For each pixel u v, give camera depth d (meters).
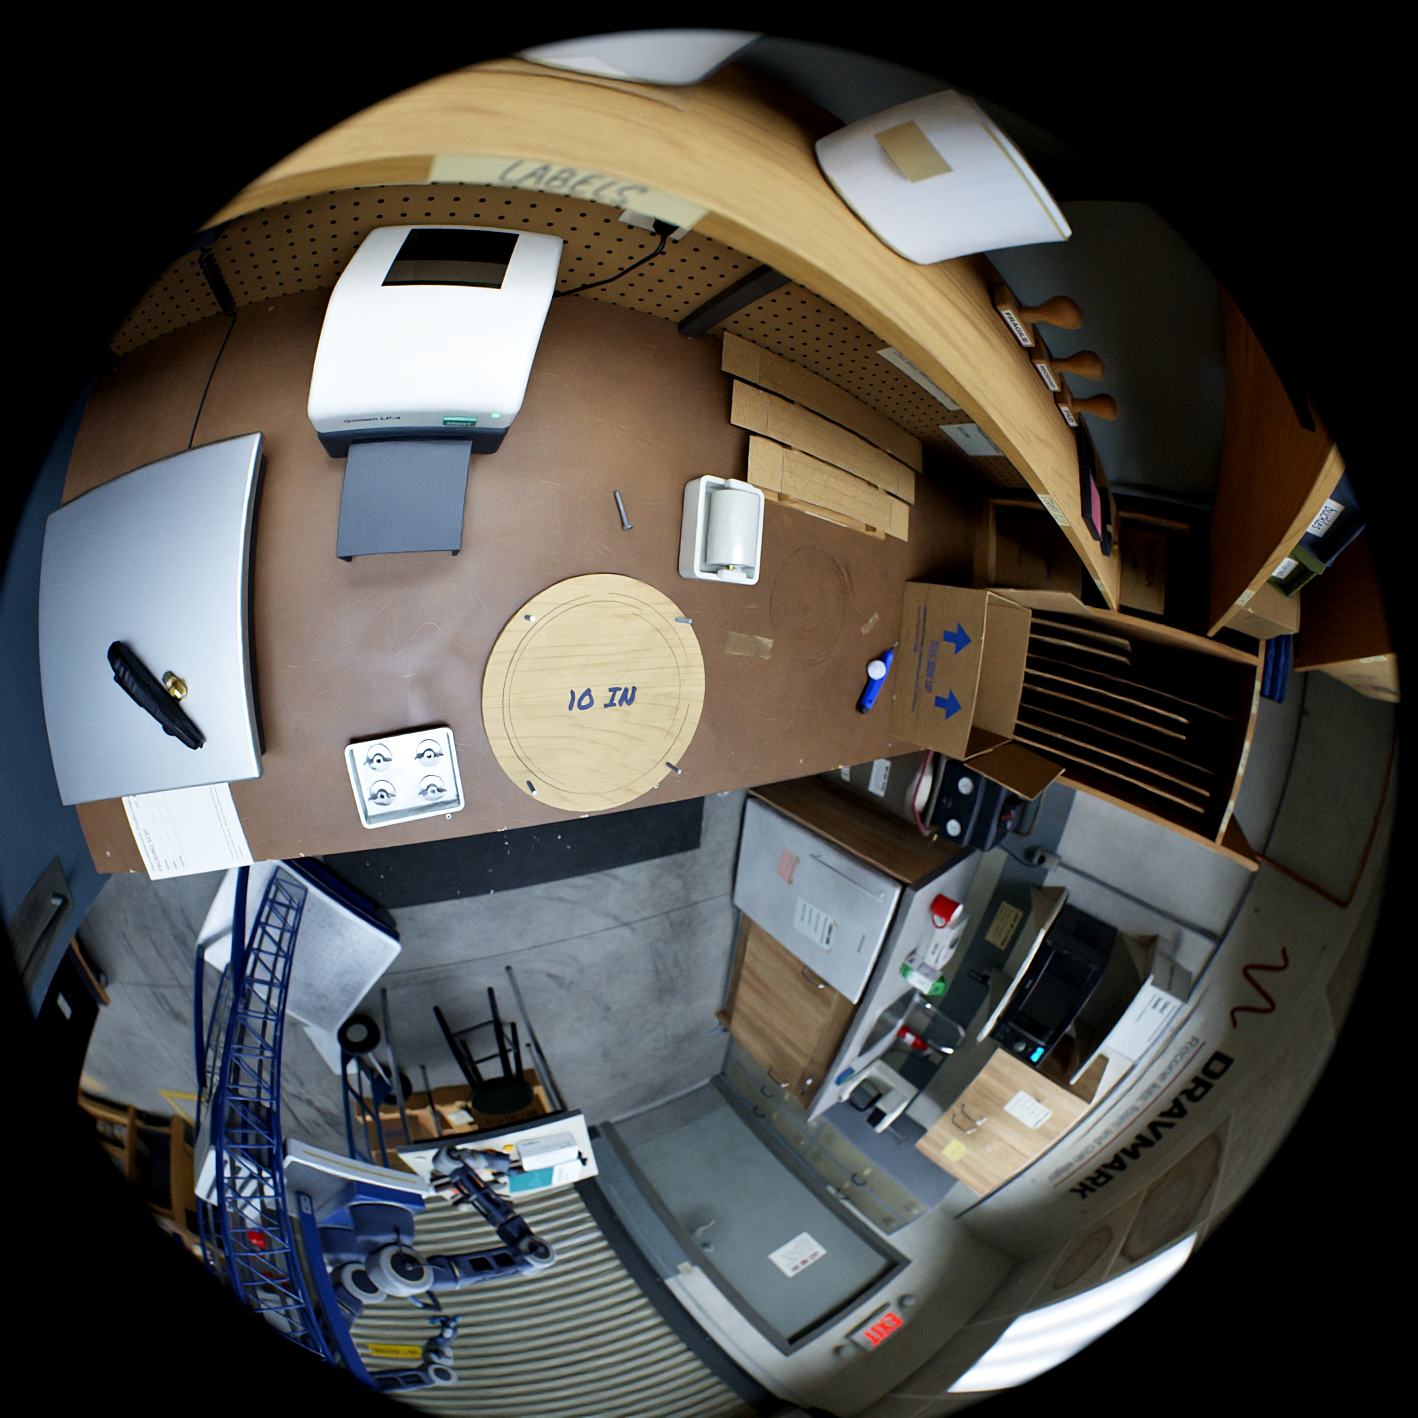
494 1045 1.668
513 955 1.603
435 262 0.159
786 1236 1.507
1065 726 0.965
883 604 0.786
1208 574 0.407
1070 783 0.826
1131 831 1.027
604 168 0.053
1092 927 1.061
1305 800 0.358
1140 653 0.934
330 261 0.140
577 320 0.365
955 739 0.768
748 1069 2.467
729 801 1.966
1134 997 0.772
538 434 0.405
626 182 0.061
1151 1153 0.530
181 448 0.161
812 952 1.672
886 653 0.806
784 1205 1.737
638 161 0.055
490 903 1.494
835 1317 0.850
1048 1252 0.643
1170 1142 0.471
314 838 0.391
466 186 0.119
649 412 0.459
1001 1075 1.153
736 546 0.501
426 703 0.436
